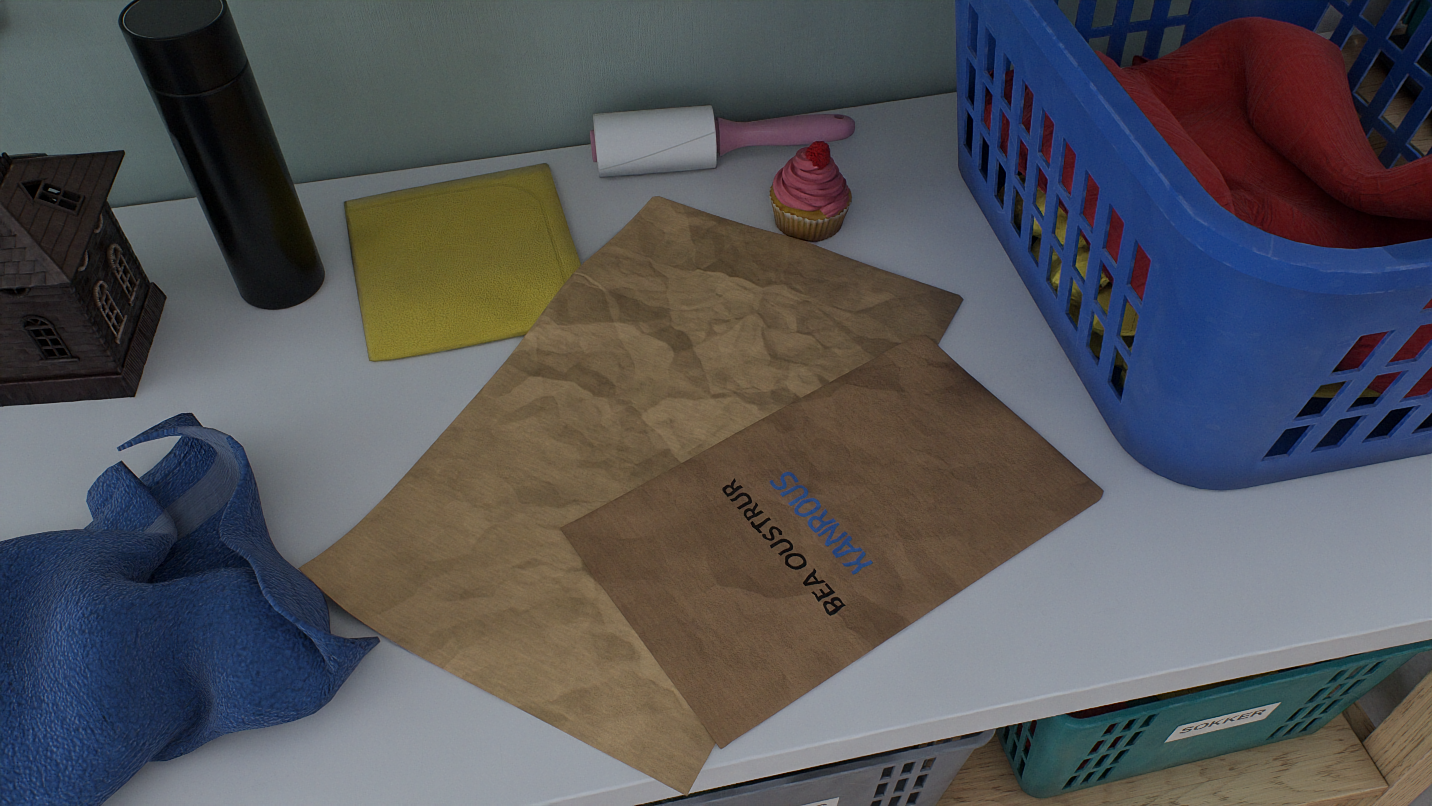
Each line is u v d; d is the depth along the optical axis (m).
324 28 0.897
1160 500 0.751
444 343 0.847
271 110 0.938
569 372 0.832
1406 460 0.770
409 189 0.967
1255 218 0.782
